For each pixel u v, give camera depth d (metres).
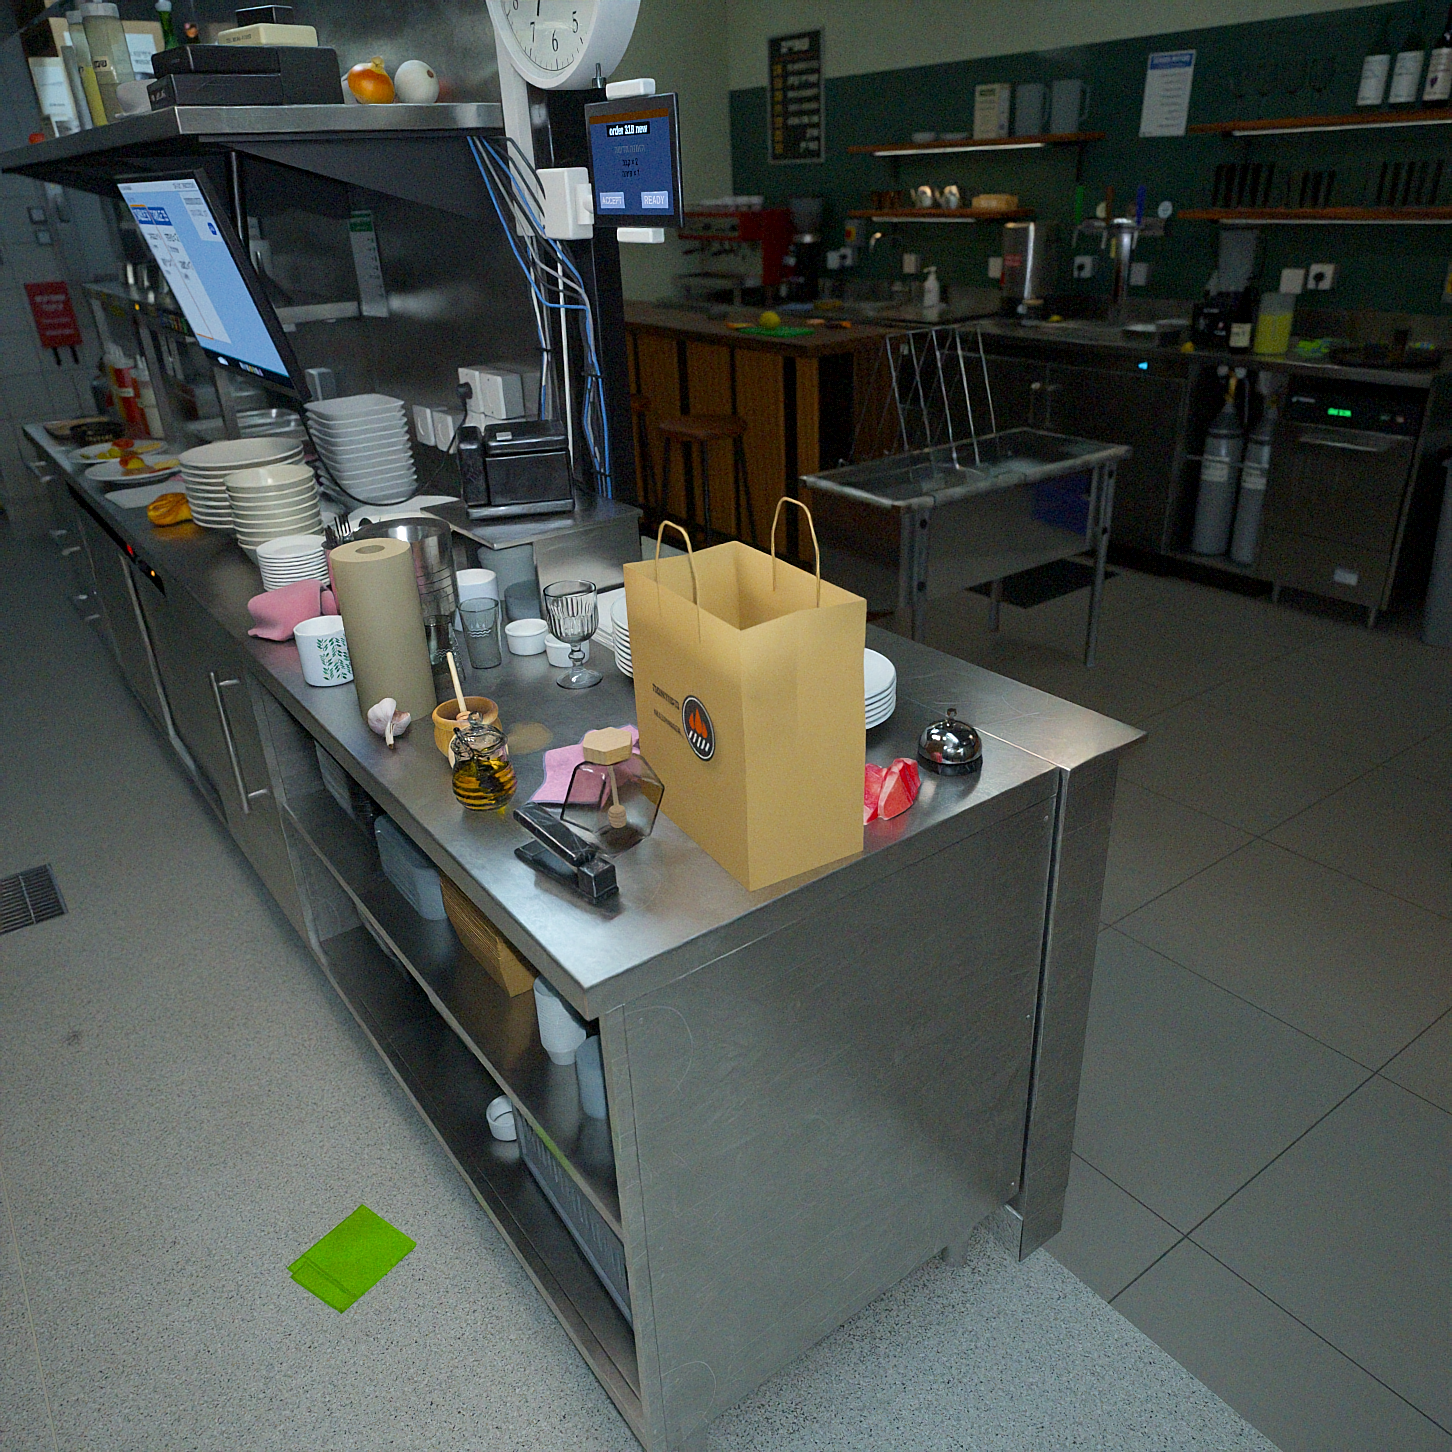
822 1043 1.352
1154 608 4.417
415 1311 1.811
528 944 1.192
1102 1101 2.145
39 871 3.050
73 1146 2.157
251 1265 1.902
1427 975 2.429
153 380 3.477
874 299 6.341
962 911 1.434
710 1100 1.264
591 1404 1.662
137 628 3.207
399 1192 2.024
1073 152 5.124
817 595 1.240
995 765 1.464
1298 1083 2.167
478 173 2.147
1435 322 4.143
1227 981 2.437
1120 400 4.594
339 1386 1.705
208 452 2.585
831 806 1.255
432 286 2.580
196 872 3.002
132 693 4.096
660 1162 1.249
